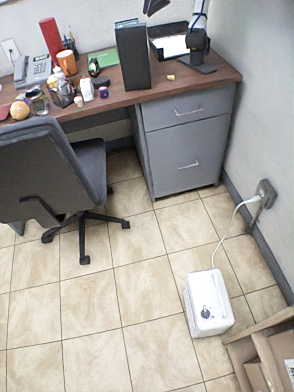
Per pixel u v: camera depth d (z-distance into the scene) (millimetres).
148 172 1257
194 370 939
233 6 853
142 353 1005
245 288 1114
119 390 926
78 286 1227
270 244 1100
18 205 826
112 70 1046
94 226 1438
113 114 1534
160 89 889
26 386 960
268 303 1057
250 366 770
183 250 1273
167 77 940
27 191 765
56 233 1443
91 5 1066
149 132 1035
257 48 804
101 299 1172
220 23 997
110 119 1558
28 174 696
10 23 1036
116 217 1355
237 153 1217
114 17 1134
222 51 1065
